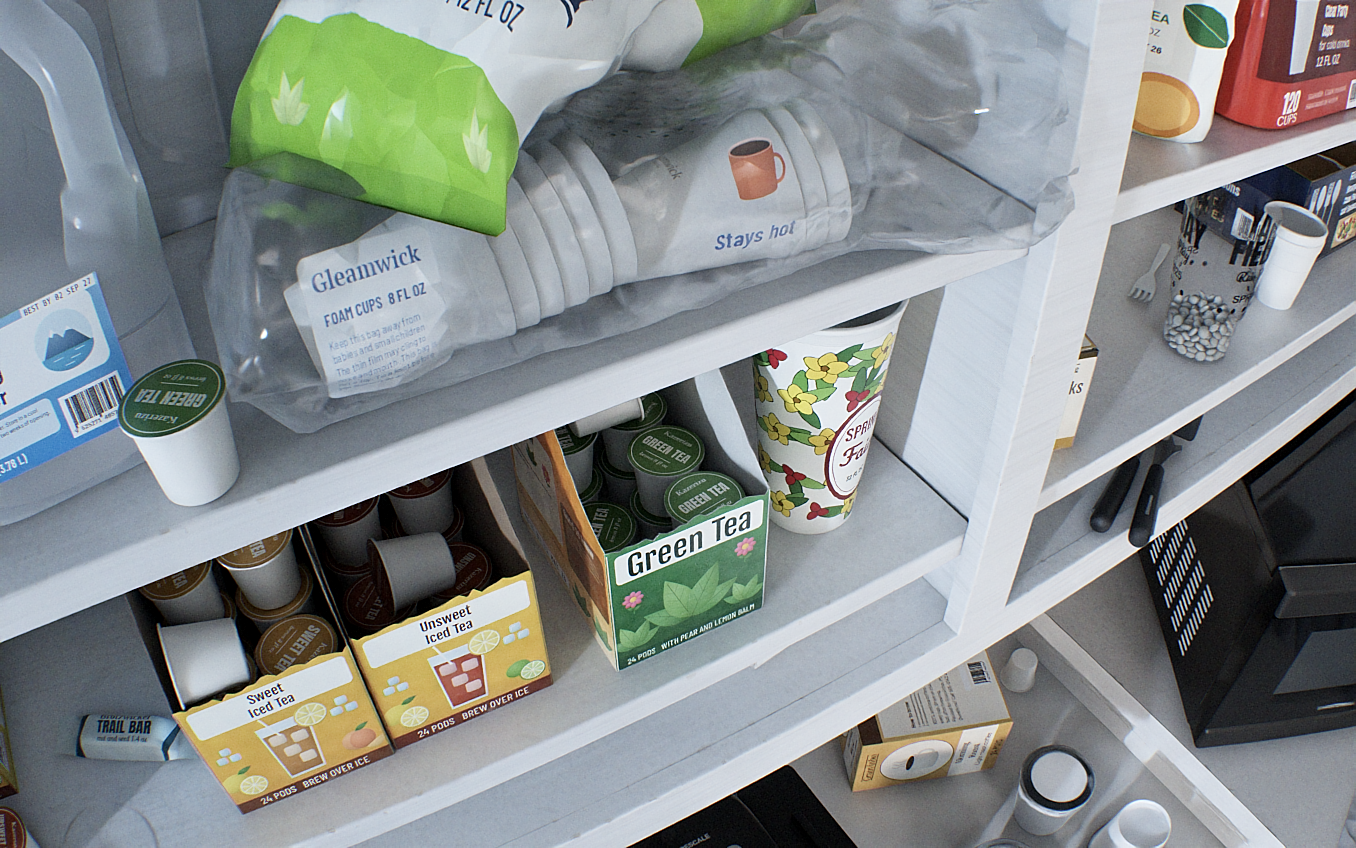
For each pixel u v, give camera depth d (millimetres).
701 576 631
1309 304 993
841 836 856
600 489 774
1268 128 708
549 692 631
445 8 336
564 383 453
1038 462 693
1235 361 907
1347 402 1118
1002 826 1161
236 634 498
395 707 570
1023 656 1312
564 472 588
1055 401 658
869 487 777
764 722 725
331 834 544
